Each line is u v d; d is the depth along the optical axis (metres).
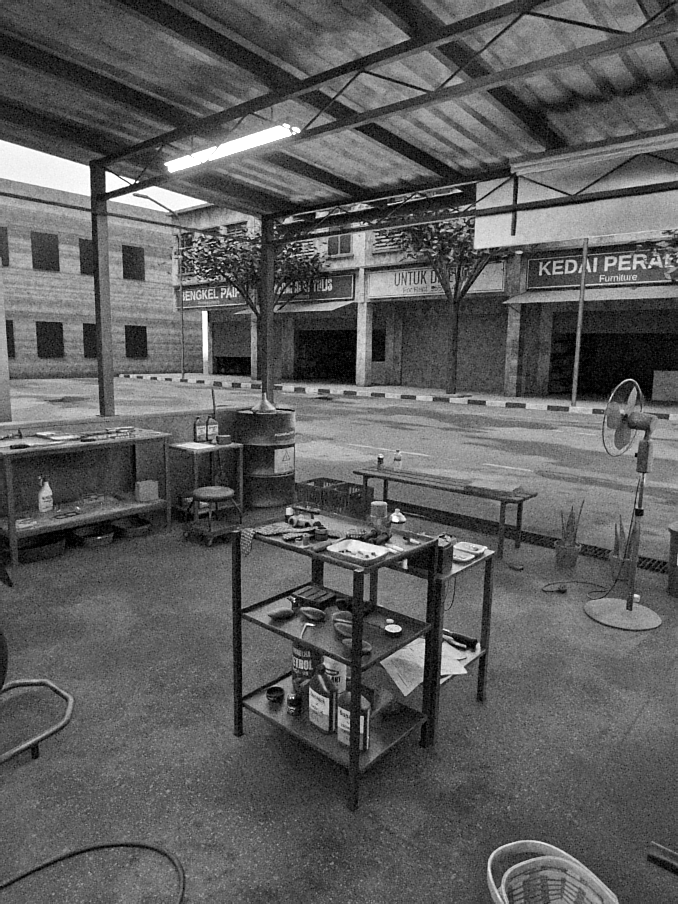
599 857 1.752
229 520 4.819
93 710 2.433
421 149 4.358
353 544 2.035
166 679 2.676
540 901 1.590
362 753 2.016
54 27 2.971
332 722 2.112
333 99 3.100
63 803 1.926
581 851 1.773
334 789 2.018
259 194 5.614
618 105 3.540
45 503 4.393
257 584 3.790
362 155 4.539
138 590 3.658
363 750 2.014
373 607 2.324
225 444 5.206
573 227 4.158
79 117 4.128
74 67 3.340
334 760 1.988
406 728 2.163
